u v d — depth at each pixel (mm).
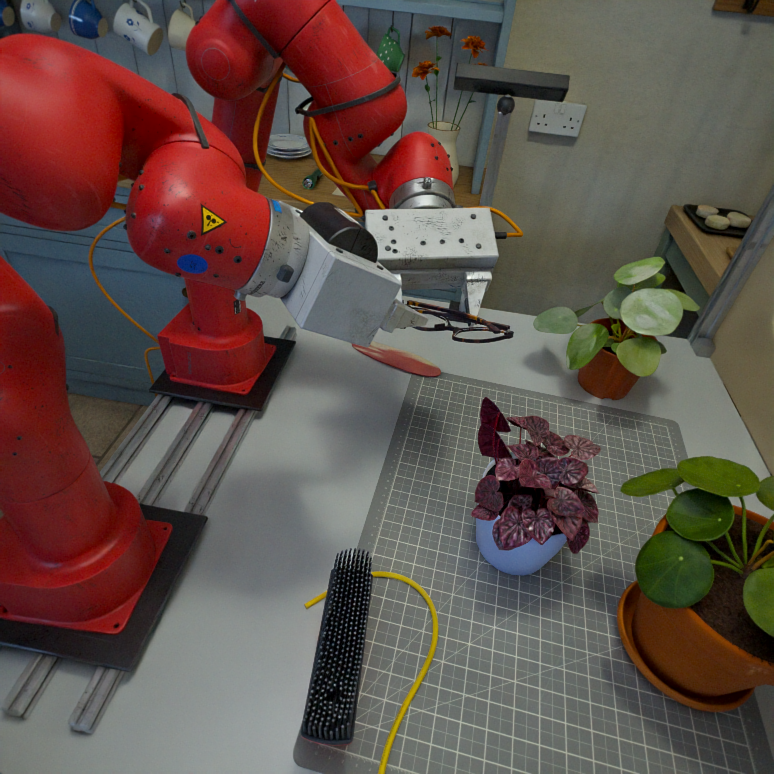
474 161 1631
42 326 454
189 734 484
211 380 794
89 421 1877
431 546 651
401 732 496
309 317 392
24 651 526
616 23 1373
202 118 382
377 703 513
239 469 721
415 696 520
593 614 600
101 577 495
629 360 767
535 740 500
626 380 858
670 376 963
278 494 695
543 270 1846
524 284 1892
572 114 1492
